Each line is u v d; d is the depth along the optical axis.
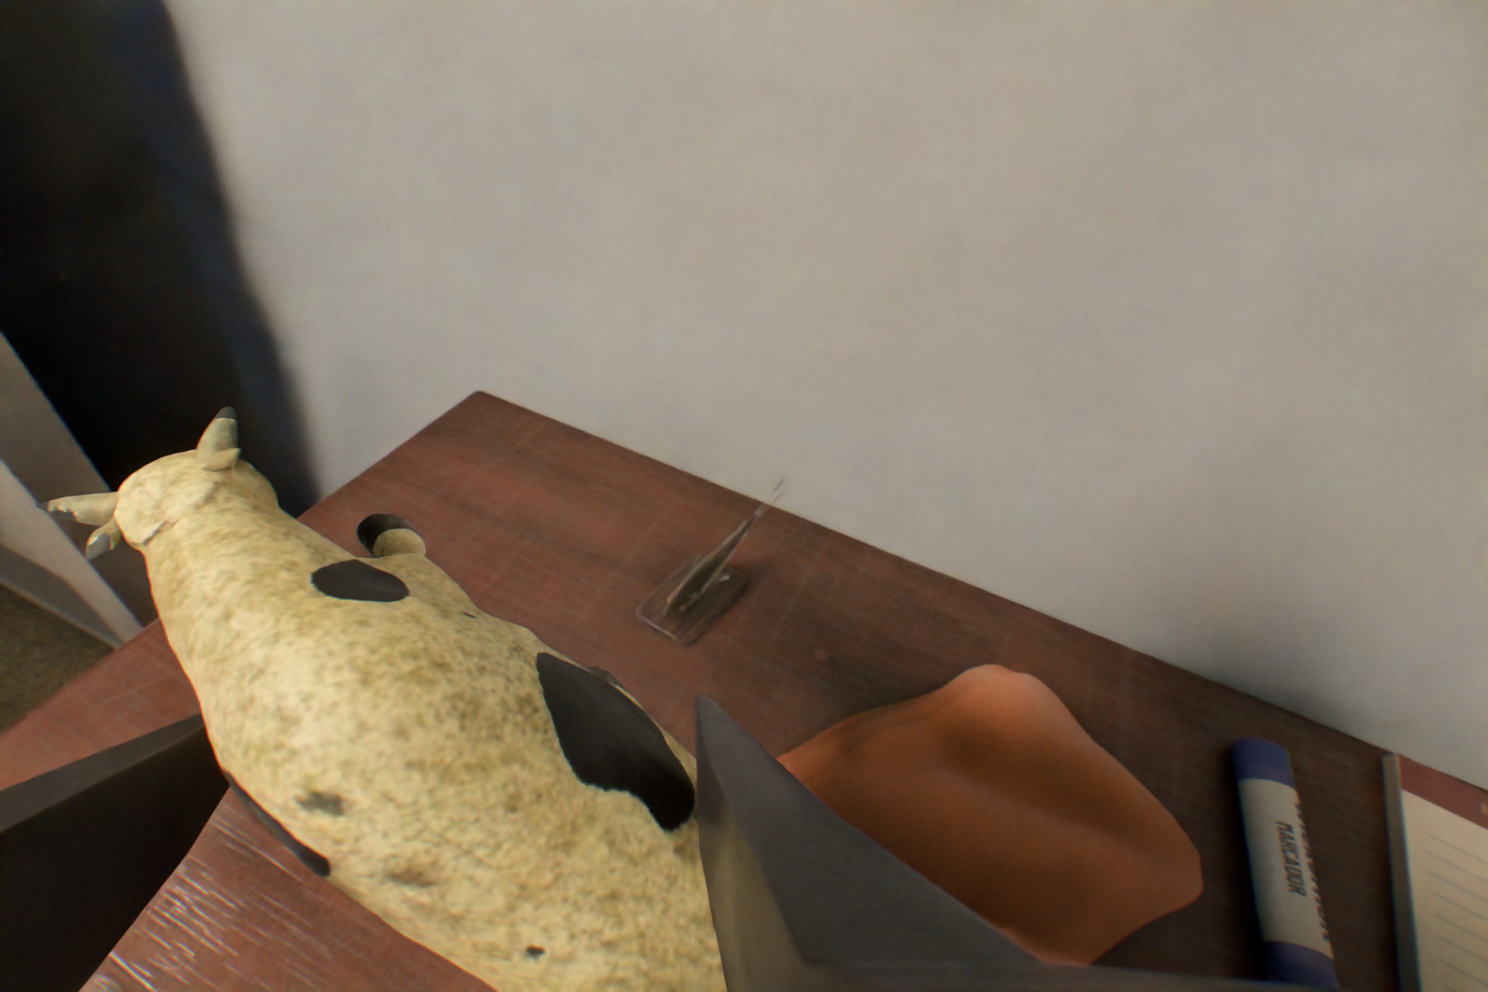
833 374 0.320
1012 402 0.292
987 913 0.219
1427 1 0.173
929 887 0.064
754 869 0.069
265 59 0.338
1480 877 0.261
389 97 0.322
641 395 0.382
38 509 0.464
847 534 0.386
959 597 0.337
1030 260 0.252
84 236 0.519
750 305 0.314
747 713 0.281
